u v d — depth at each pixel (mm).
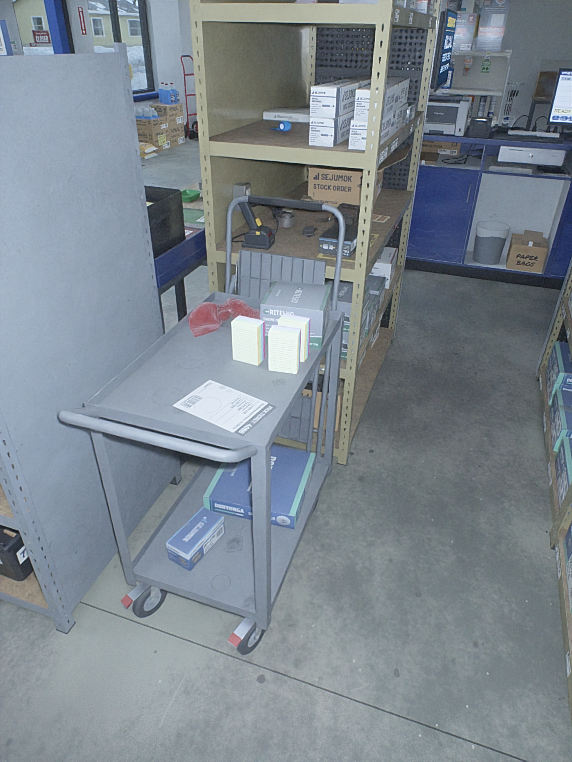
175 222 1866
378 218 2377
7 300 1193
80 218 1365
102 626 1691
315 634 1680
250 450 1107
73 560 1625
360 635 1680
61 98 1228
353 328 1977
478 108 5412
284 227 2250
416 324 3496
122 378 1380
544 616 1746
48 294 1309
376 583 1840
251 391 1361
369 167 1666
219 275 2154
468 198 3807
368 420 2617
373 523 2066
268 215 2394
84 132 1319
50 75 1185
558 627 1715
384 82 1537
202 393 1349
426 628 1704
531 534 2034
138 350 1744
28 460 1355
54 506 1489
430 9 2233
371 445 2458
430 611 1754
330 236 1966
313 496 1907
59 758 1383
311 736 1436
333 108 1678
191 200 2559
